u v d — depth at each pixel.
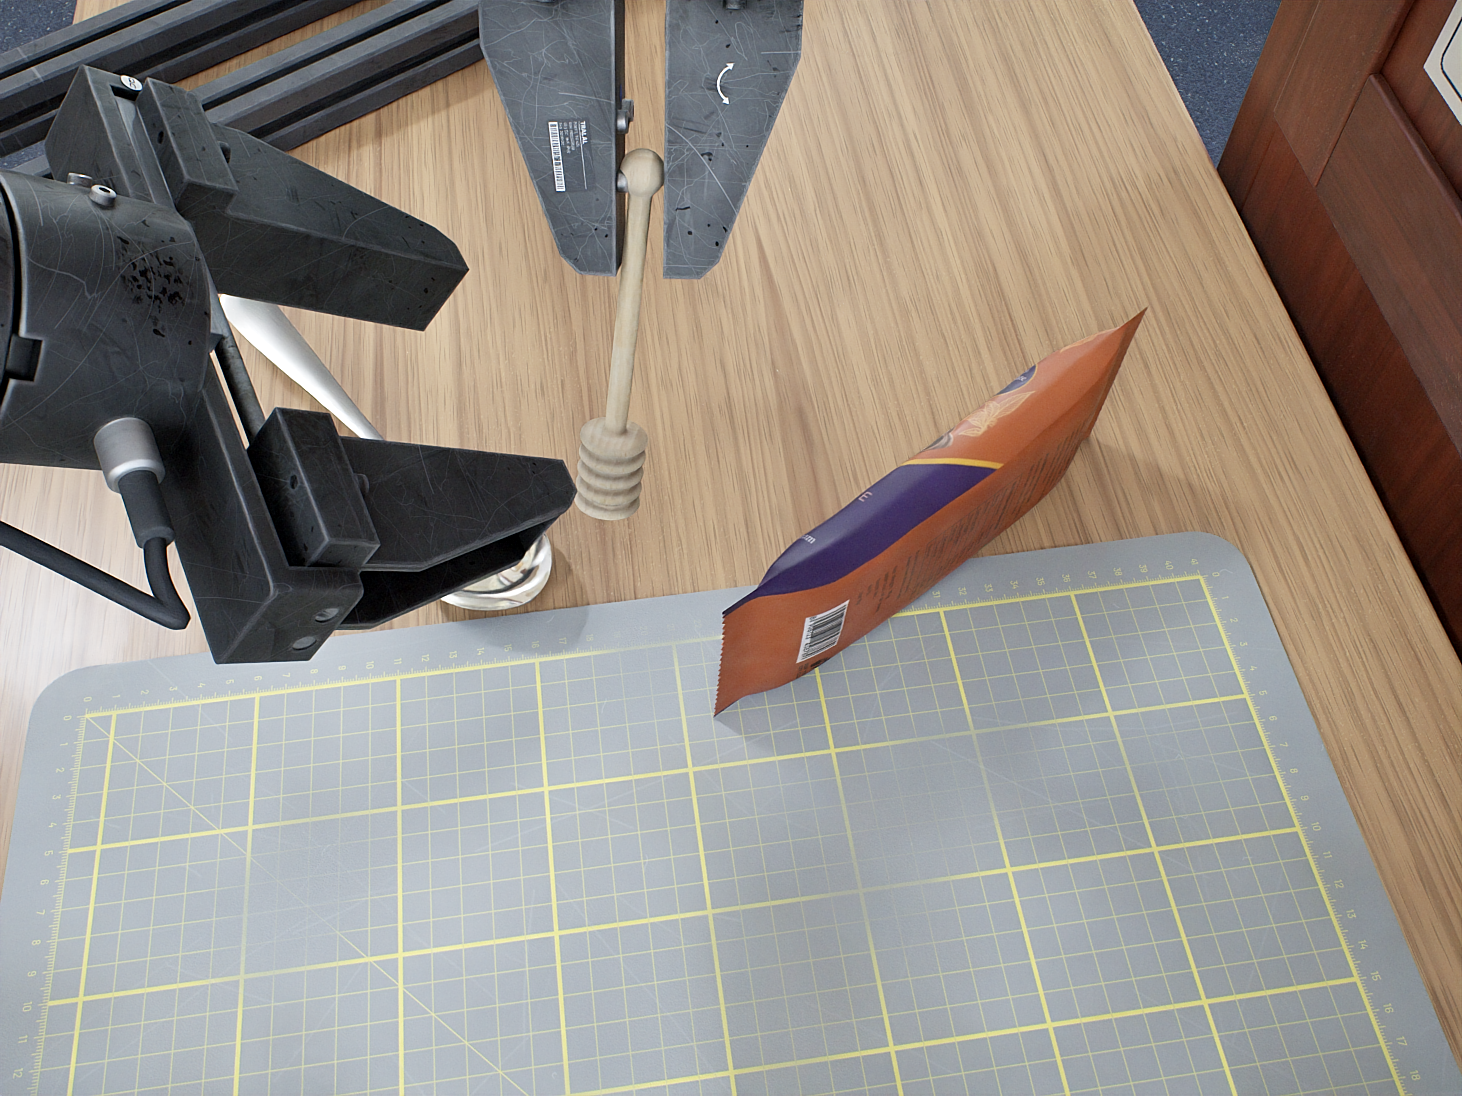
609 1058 0.410
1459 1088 0.404
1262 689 0.478
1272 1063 0.408
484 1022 0.416
